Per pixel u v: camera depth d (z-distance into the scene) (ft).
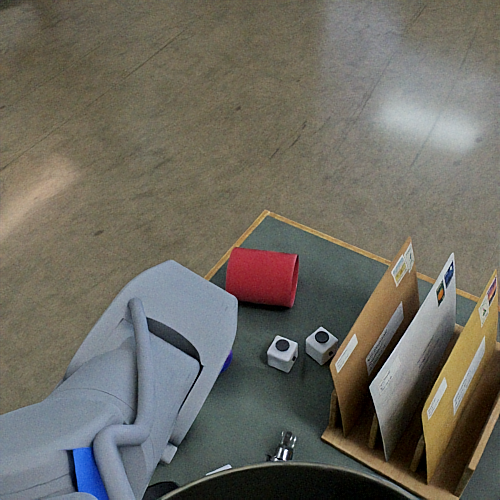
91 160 8.186
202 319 1.314
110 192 7.715
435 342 2.524
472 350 2.342
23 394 5.823
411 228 6.908
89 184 7.851
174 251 6.941
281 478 1.525
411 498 1.403
